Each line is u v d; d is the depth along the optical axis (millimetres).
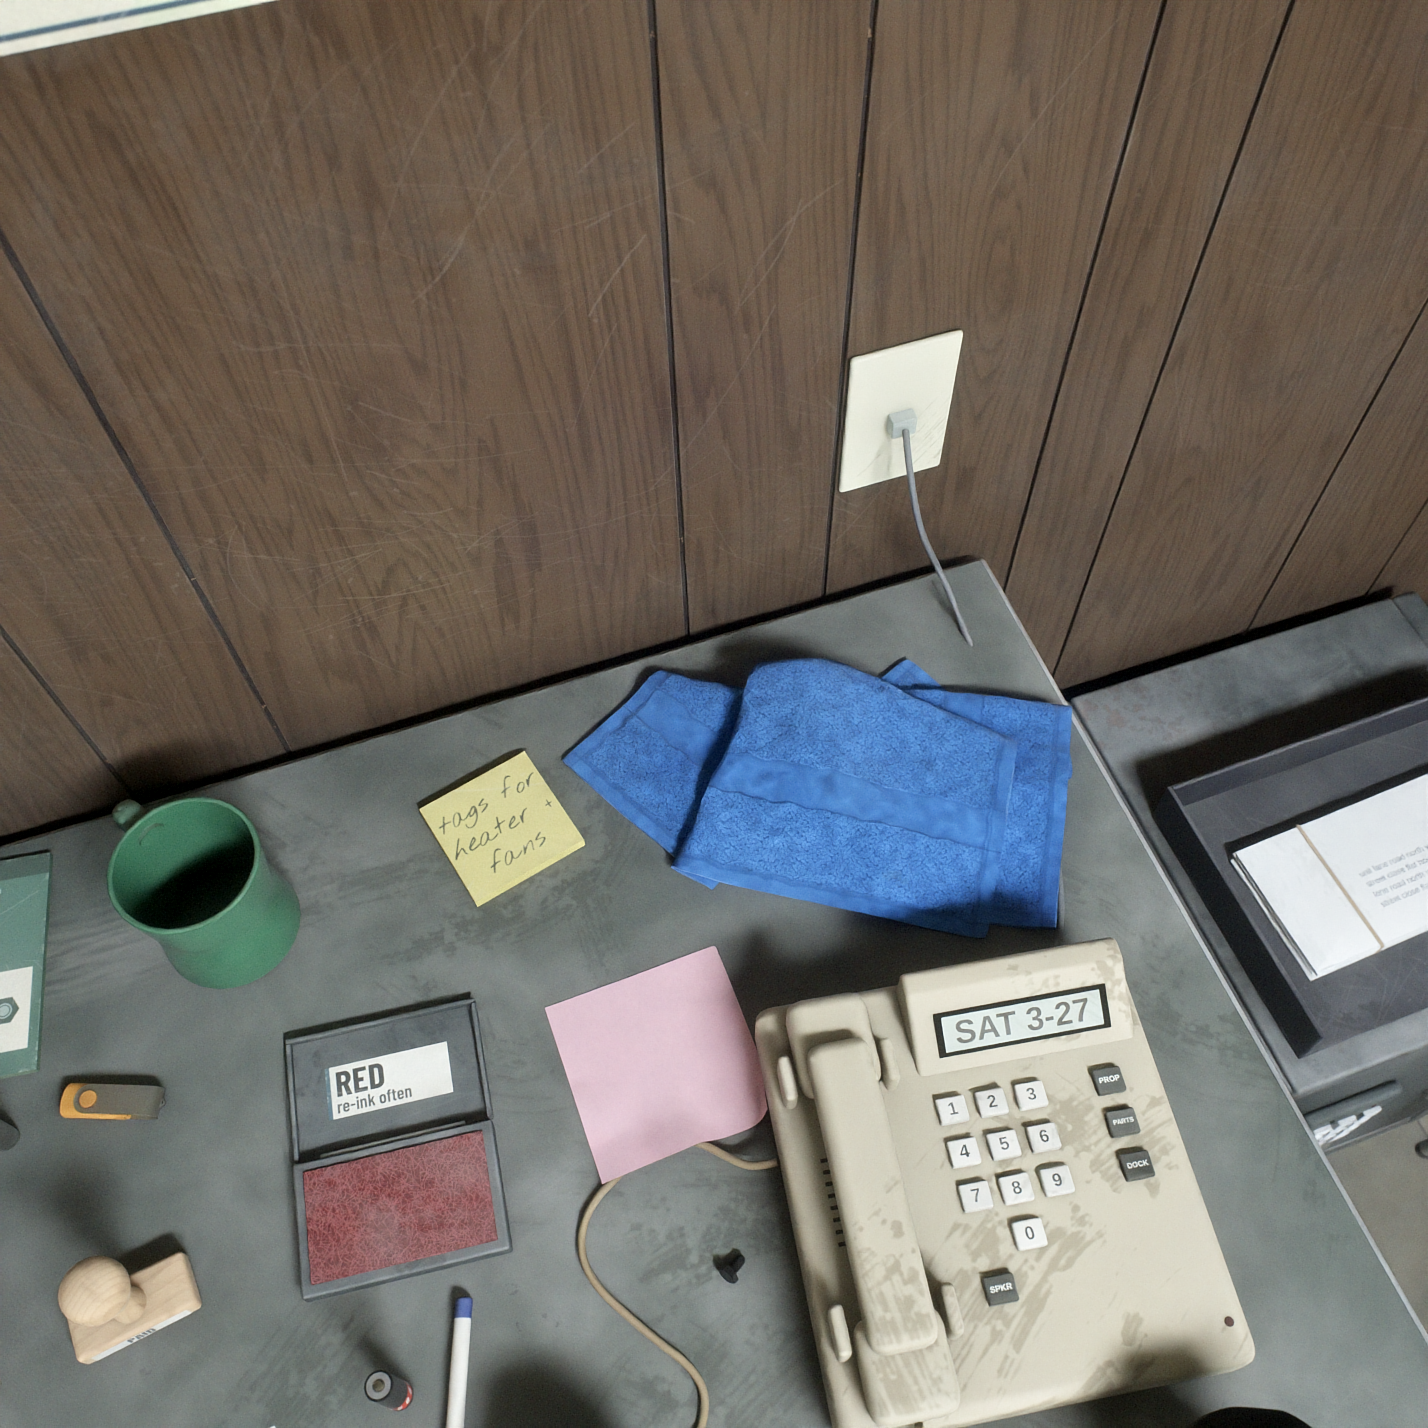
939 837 835
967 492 930
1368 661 1213
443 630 862
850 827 833
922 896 823
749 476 839
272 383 662
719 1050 787
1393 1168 1469
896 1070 718
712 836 838
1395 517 1171
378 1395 652
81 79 517
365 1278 716
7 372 608
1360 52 722
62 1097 770
